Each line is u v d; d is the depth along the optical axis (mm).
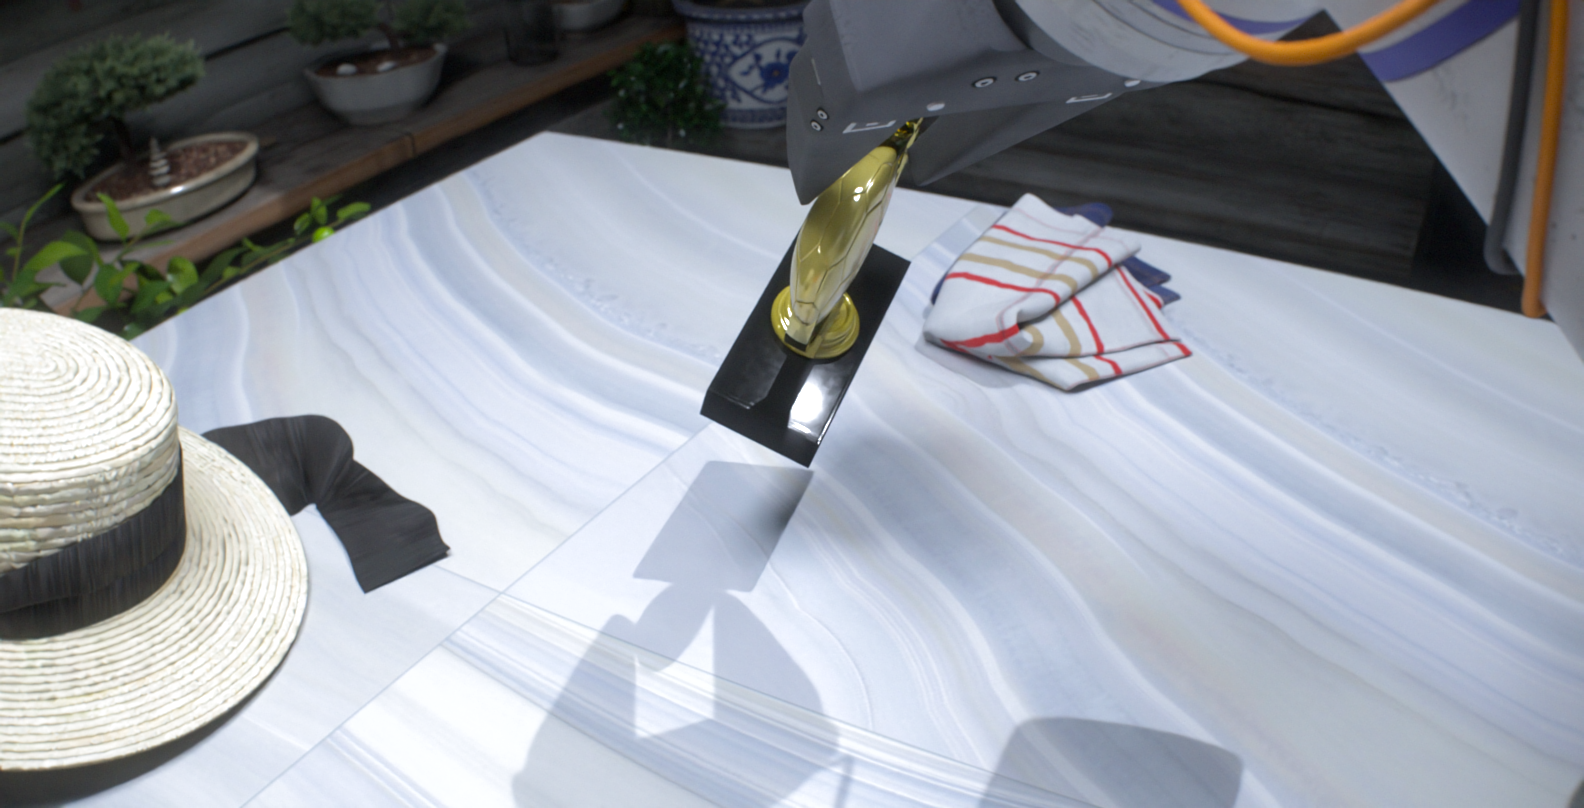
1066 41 353
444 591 703
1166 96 2040
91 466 565
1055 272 925
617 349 944
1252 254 1822
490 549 737
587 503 776
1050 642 655
